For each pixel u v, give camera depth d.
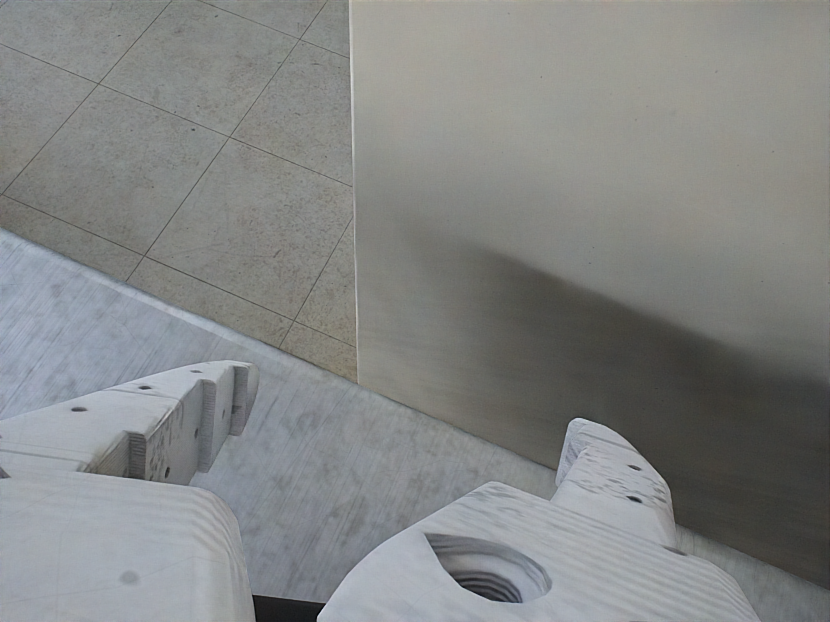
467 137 0.214
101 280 0.163
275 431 0.150
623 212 0.215
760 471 0.352
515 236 0.253
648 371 0.305
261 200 1.203
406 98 0.210
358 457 0.150
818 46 0.142
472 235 0.265
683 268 0.228
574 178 0.211
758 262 0.209
